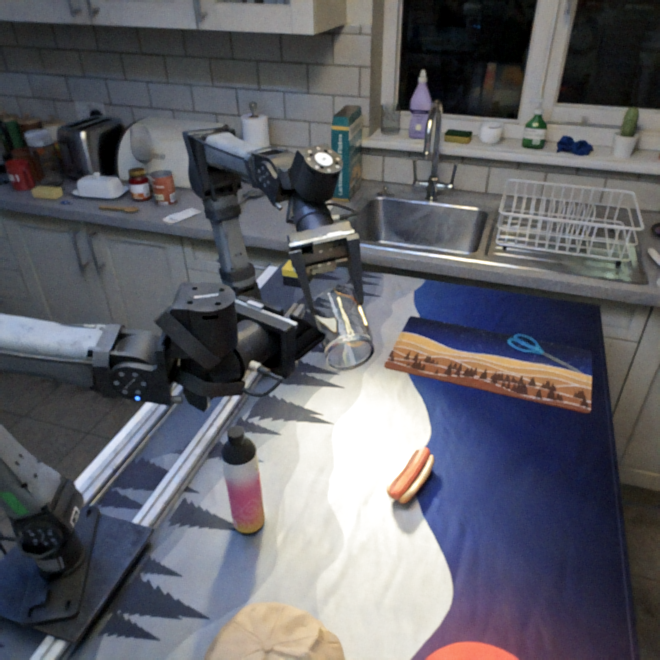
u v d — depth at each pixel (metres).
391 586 0.849
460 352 1.330
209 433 1.070
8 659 0.761
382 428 1.126
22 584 0.811
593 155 1.968
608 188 1.987
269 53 2.089
